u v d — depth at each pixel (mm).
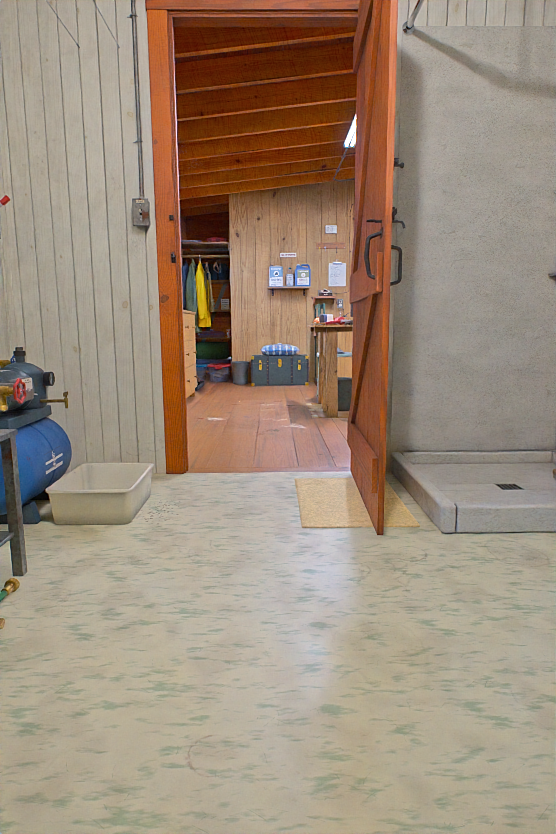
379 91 1722
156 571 1556
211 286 7116
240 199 6620
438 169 2392
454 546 1720
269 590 1439
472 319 2503
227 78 3583
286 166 5874
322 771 850
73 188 2394
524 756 877
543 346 2528
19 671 1104
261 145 4963
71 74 2317
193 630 1250
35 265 2446
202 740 916
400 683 1059
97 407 2558
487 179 2401
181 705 1001
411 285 2474
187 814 776
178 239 2440
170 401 2539
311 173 6329
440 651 1163
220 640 1209
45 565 1600
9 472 1478
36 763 869
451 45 2309
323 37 3139
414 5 2289
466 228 2435
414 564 1591
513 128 2367
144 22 2287
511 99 2348
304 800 798
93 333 2500
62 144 2363
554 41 2311
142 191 2380
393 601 1377
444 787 819
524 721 955
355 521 1932
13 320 2479
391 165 1599
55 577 1522
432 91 2338
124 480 2269
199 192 6349
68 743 911
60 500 1902
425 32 2299
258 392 5908
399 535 1814
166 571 1556
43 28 2286
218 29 3111
